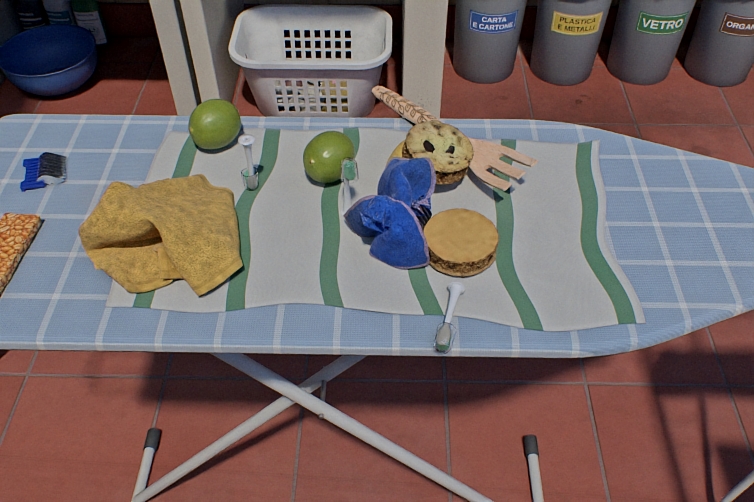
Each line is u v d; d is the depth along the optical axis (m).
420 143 0.860
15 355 1.797
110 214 0.766
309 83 2.465
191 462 1.390
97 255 0.810
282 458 1.611
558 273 0.804
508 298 0.780
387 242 0.776
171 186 0.833
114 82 2.572
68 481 1.577
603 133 0.970
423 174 0.814
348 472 1.589
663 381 1.742
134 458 1.612
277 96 2.335
